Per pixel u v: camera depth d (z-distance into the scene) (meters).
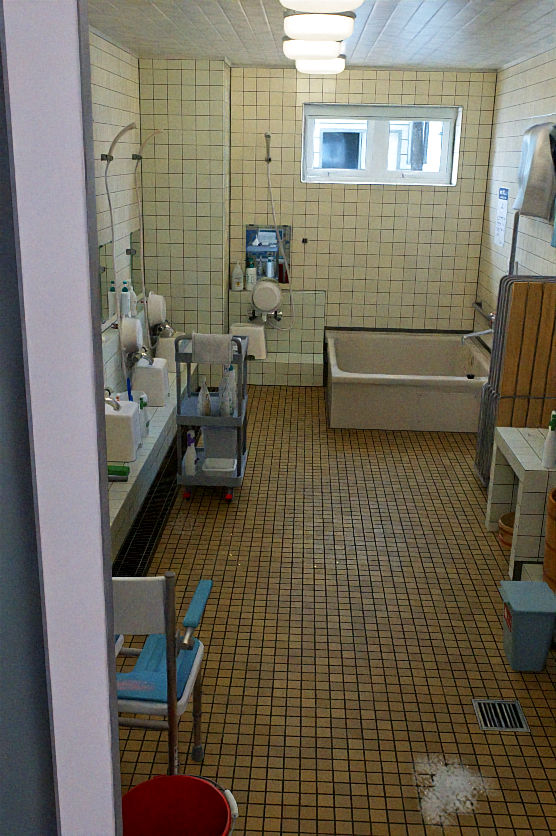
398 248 6.654
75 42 0.572
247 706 2.772
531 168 4.635
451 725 2.703
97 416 0.657
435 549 3.912
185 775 2.100
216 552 3.835
